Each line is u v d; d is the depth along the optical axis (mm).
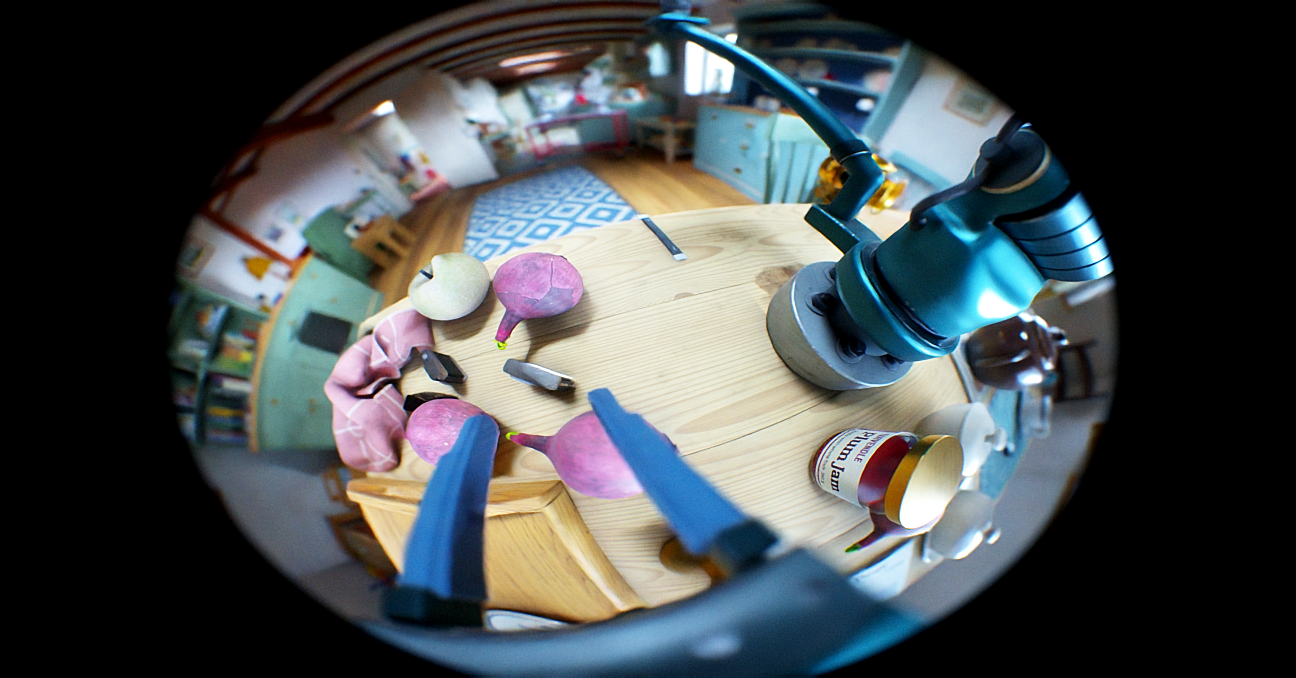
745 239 234
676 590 85
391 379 185
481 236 1409
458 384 180
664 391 171
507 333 157
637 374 178
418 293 148
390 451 135
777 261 219
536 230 1357
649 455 58
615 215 1364
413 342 169
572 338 193
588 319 200
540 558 100
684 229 244
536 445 119
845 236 128
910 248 61
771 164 352
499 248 1312
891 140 383
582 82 936
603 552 110
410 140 1608
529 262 143
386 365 169
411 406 141
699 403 166
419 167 2387
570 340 193
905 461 60
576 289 169
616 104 1388
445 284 154
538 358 187
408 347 167
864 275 91
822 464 118
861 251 98
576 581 88
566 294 162
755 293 203
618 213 1373
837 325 131
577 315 202
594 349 188
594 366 182
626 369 180
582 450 95
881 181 77
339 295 825
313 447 360
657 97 1409
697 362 179
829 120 61
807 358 142
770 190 433
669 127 1288
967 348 142
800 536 104
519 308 155
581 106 1322
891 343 87
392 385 171
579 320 200
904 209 671
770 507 123
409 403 143
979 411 69
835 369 124
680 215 257
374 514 87
